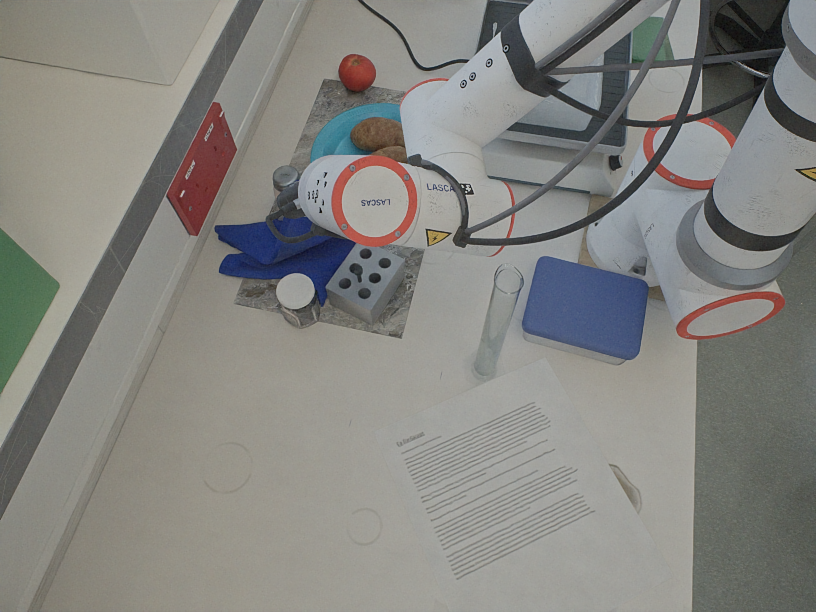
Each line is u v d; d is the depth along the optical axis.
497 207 0.592
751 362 1.818
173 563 0.745
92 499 0.780
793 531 1.603
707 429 1.728
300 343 0.876
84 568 0.743
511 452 0.803
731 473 1.672
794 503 1.635
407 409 0.831
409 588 0.731
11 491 0.195
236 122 0.848
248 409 0.833
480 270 0.929
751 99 2.295
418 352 0.869
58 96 0.253
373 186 0.533
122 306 0.664
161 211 0.703
